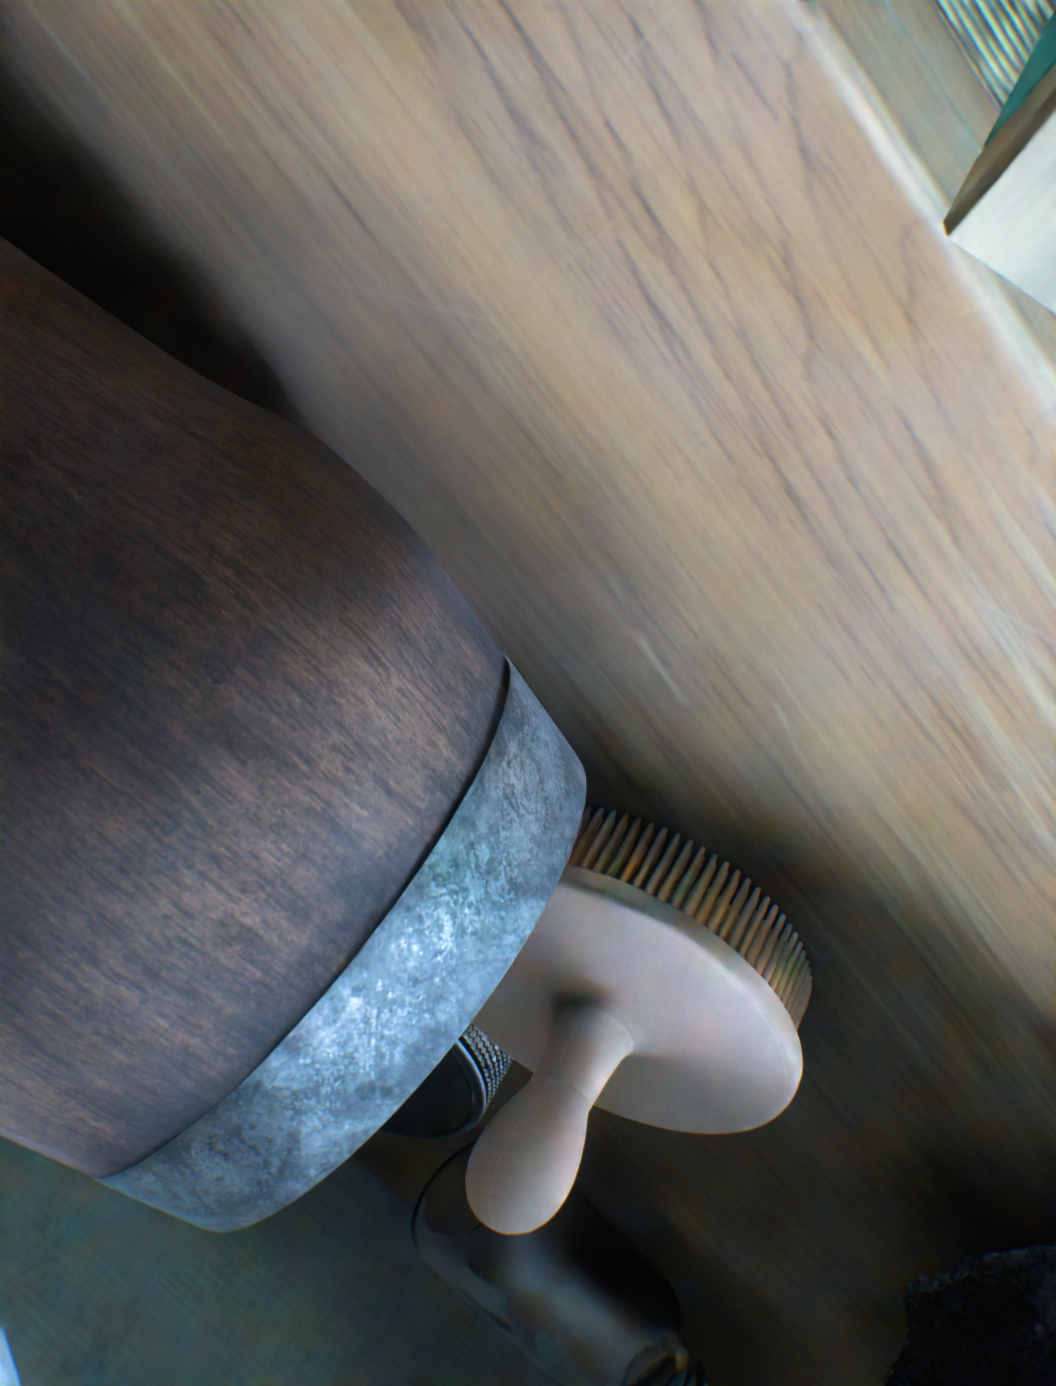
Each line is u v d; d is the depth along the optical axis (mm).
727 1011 485
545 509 434
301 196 402
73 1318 619
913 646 416
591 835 492
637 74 351
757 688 444
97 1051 380
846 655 426
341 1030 385
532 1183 475
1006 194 291
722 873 488
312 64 379
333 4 367
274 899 375
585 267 385
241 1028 380
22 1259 611
